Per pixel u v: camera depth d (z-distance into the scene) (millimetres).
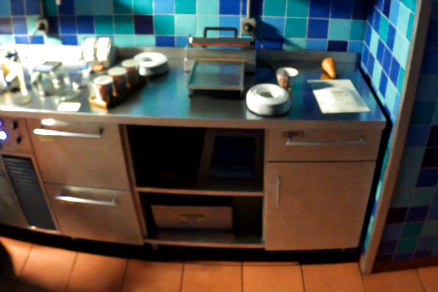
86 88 1663
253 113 1618
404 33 1567
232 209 2067
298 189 1769
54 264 1713
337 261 2054
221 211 1923
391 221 1829
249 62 1923
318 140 1674
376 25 1928
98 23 1923
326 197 1807
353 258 2079
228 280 1866
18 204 1652
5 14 1810
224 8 1986
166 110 1572
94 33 1941
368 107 1741
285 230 1867
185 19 1982
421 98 1567
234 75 1774
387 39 1767
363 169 1765
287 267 1990
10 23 1836
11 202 1643
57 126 1505
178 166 1835
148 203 1925
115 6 1902
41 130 1465
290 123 1601
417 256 1974
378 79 1883
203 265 1934
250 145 2052
